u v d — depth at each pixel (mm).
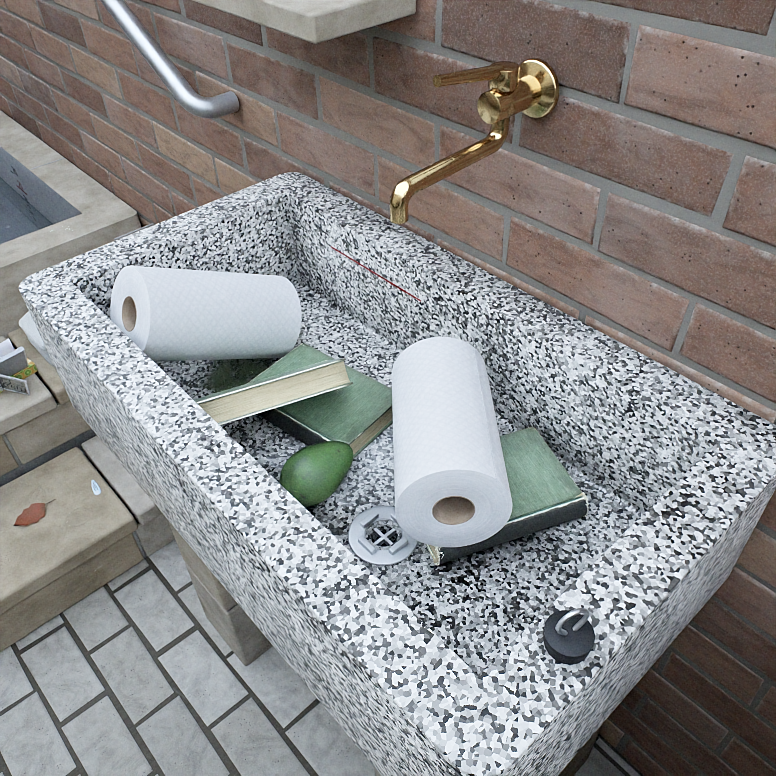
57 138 2124
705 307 731
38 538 1520
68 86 1840
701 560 625
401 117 939
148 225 1824
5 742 1375
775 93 582
